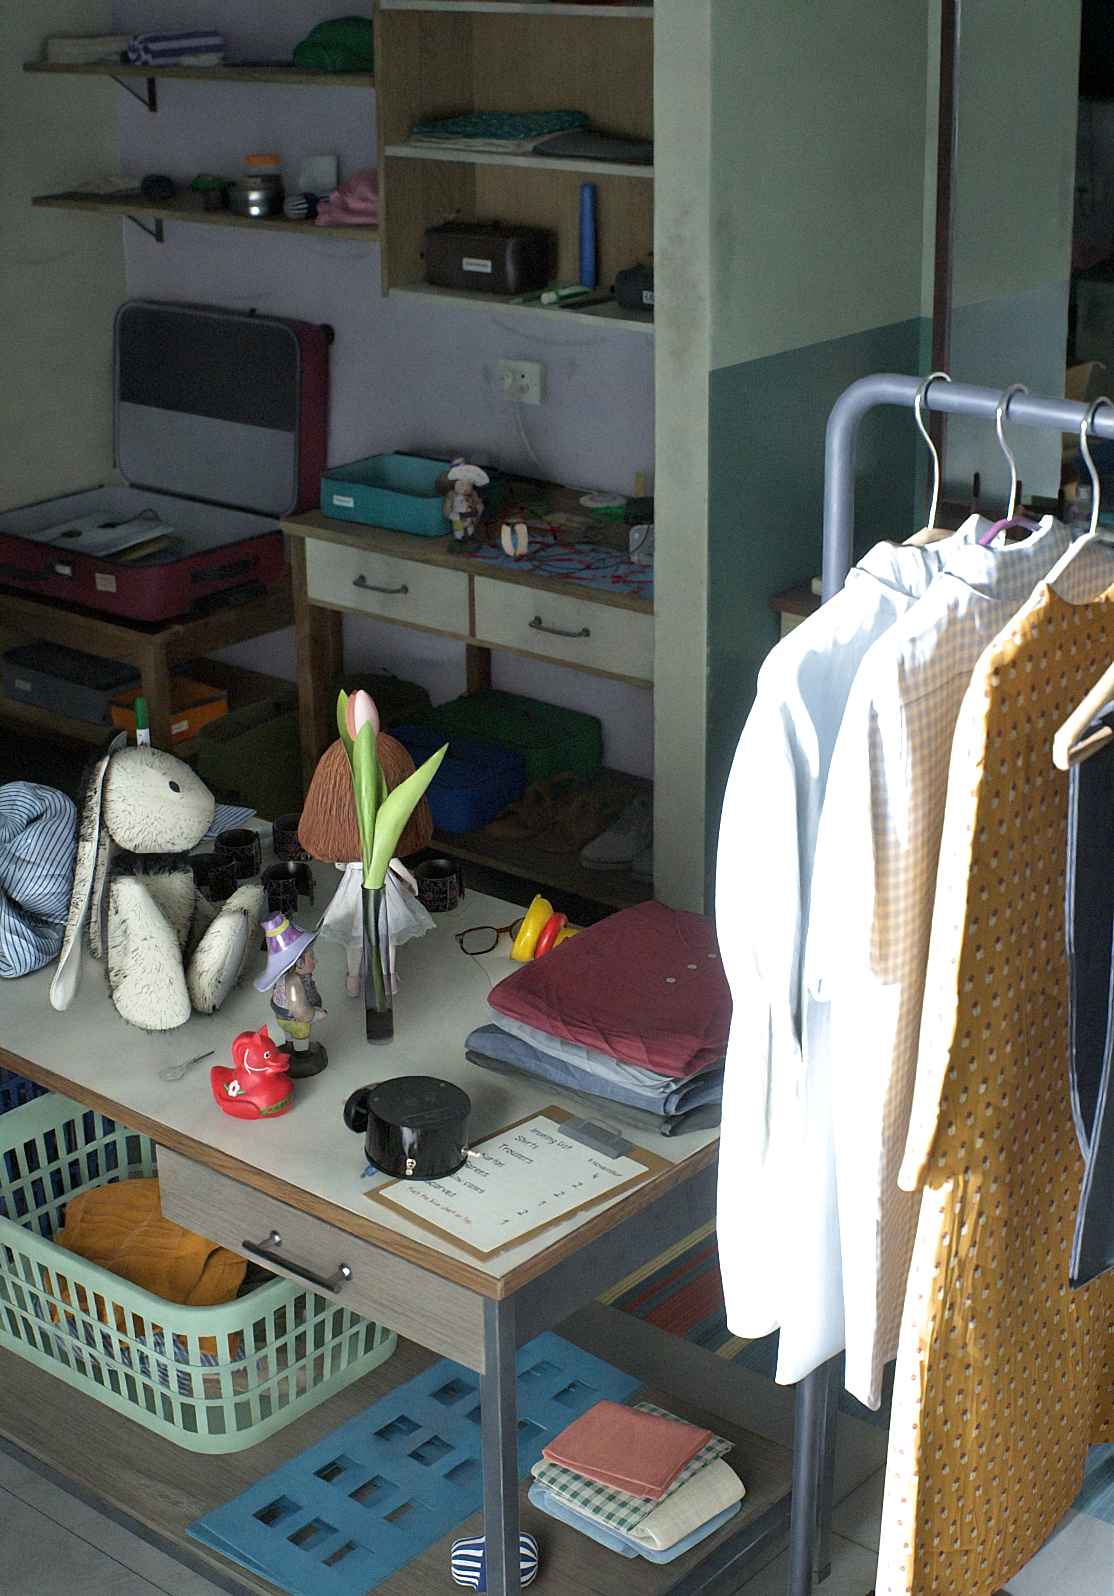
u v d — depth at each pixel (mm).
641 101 4526
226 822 3152
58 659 5421
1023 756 1868
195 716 5215
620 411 4788
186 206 5125
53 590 5190
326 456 5295
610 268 4690
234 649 5754
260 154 5105
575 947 2560
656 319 3869
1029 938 1950
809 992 1986
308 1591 2584
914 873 1908
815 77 3876
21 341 5439
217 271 5423
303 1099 2460
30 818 2881
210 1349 2856
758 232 3851
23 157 5321
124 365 5533
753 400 3943
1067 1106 2090
